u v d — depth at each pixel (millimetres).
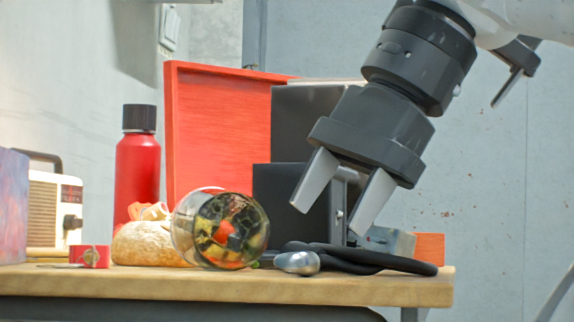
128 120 2243
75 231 1876
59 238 1820
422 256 2074
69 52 2345
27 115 2125
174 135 2085
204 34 3383
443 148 3427
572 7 1215
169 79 2097
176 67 2101
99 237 2568
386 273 1554
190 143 2129
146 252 1547
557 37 1249
